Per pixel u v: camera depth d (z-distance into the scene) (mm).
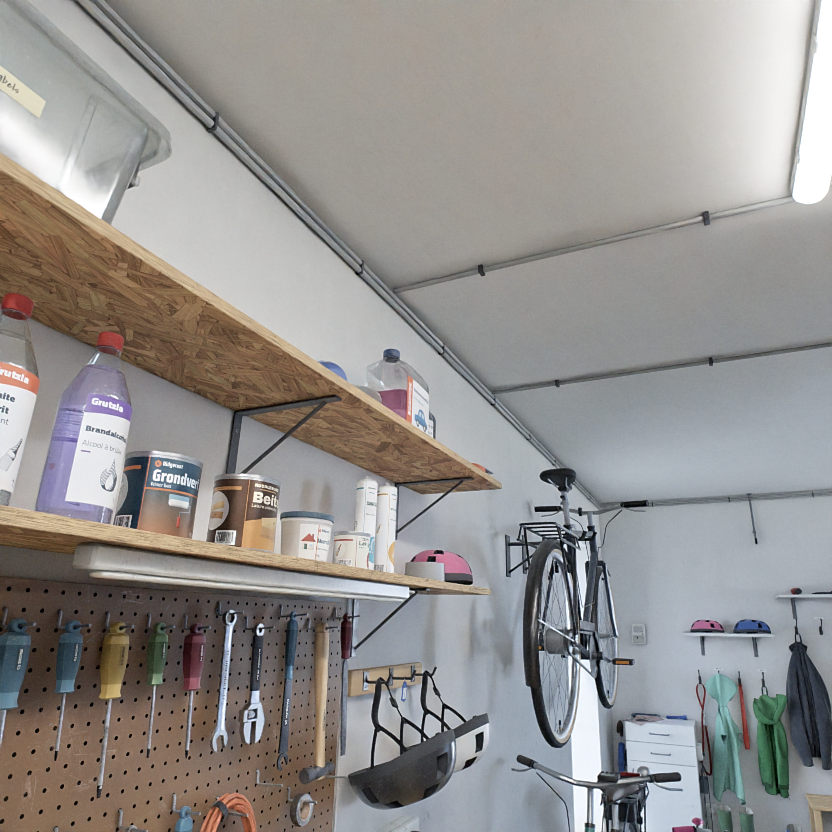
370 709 1508
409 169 1381
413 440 1349
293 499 1330
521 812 2457
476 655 2206
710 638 4497
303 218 1478
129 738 862
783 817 3952
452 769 1306
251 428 1232
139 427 979
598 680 2680
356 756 1425
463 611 2143
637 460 3787
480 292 1897
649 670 4618
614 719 4620
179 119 1143
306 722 1236
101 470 688
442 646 1946
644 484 4435
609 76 1120
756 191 1404
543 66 1105
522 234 1603
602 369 2442
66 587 807
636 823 2855
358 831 1392
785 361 2308
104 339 752
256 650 1071
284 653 1202
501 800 2264
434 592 1656
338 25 1038
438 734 1315
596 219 1531
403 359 1941
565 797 3119
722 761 4109
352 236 1635
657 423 3077
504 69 1115
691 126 1226
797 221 1502
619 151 1303
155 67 1071
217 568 816
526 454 3199
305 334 1451
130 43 1023
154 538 698
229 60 1110
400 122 1247
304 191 1463
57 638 786
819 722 3940
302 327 1443
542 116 1219
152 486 781
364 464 1576
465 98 1183
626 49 1063
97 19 973
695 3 973
